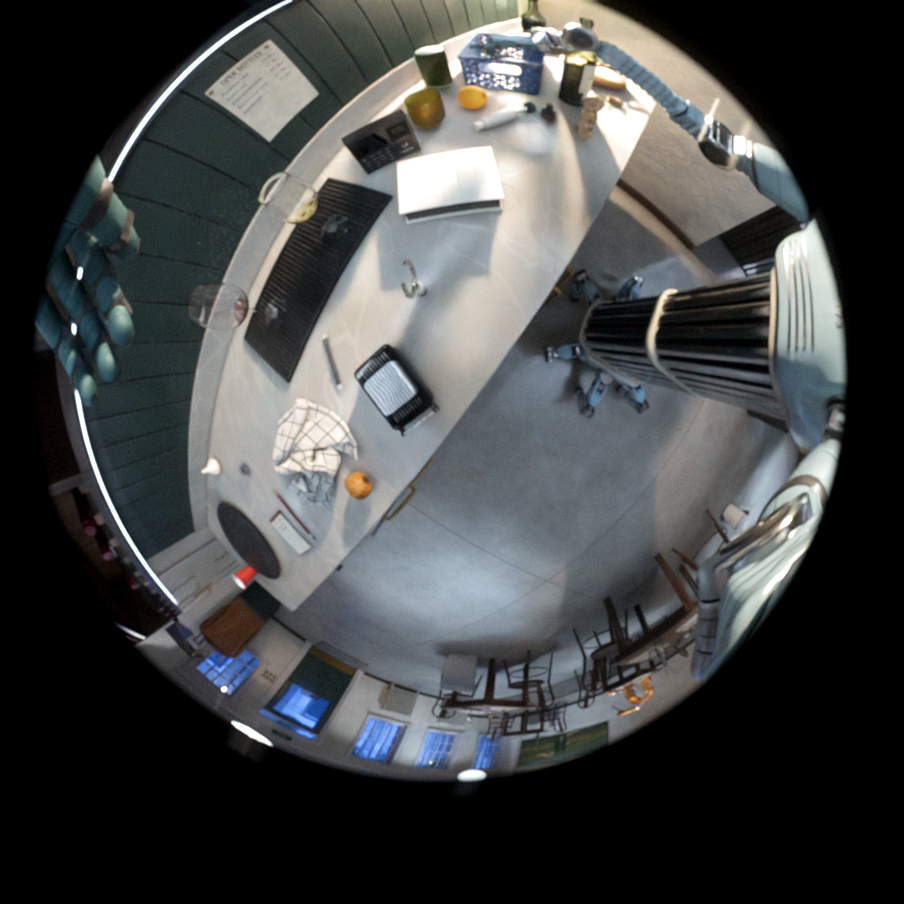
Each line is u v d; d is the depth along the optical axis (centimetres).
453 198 34.4
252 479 55.7
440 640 163.8
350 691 159.2
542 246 36.6
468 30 19.5
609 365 90.7
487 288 39.2
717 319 28.4
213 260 34.9
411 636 170.3
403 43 19.7
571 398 123.6
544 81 28.8
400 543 153.7
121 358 21.1
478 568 144.5
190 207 22.1
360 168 41.0
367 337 44.0
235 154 22.3
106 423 18.5
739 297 21.4
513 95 31.8
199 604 74.0
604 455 122.0
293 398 48.8
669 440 111.6
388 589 163.4
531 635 143.9
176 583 49.4
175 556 50.2
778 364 10.8
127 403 25.1
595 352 88.2
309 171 39.8
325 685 152.7
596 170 31.9
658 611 113.5
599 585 127.6
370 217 41.0
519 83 27.9
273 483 53.6
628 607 122.3
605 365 93.1
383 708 137.5
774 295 11.3
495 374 130.5
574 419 124.2
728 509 92.5
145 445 32.9
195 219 24.9
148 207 13.4
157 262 22.0
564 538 130.7
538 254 36.9
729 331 24.4
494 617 147.9
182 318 34.6
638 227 103.2
